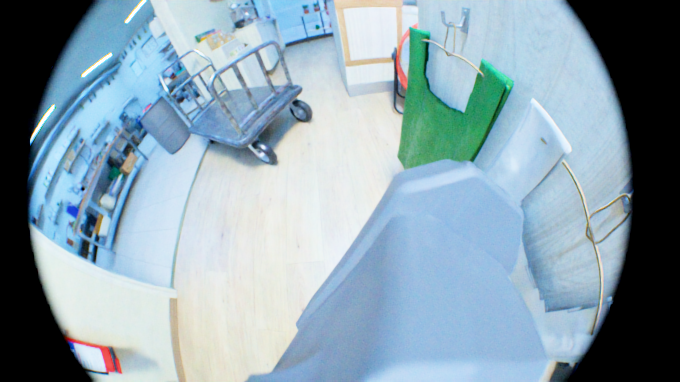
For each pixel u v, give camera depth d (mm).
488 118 139
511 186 127
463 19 111
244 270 796
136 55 1738
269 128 1380
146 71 2389
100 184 1831
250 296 719
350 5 719
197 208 1089
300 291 707
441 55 211
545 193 87
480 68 124
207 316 669
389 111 1220
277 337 598
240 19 1424
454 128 229
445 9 131
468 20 106
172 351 461
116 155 2297
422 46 221
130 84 2346
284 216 921
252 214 966
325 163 1056
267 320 647
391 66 1156
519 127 97
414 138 394
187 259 879
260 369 502
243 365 512
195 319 657
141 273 866
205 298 729
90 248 1070
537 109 67
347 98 1405
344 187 945
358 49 1033
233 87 1648
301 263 776
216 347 565
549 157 65
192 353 524
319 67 1972
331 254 775
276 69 2324
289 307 673
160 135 1384
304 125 1298
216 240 918
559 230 64
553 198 75
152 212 1227
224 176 1192
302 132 1256
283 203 965
